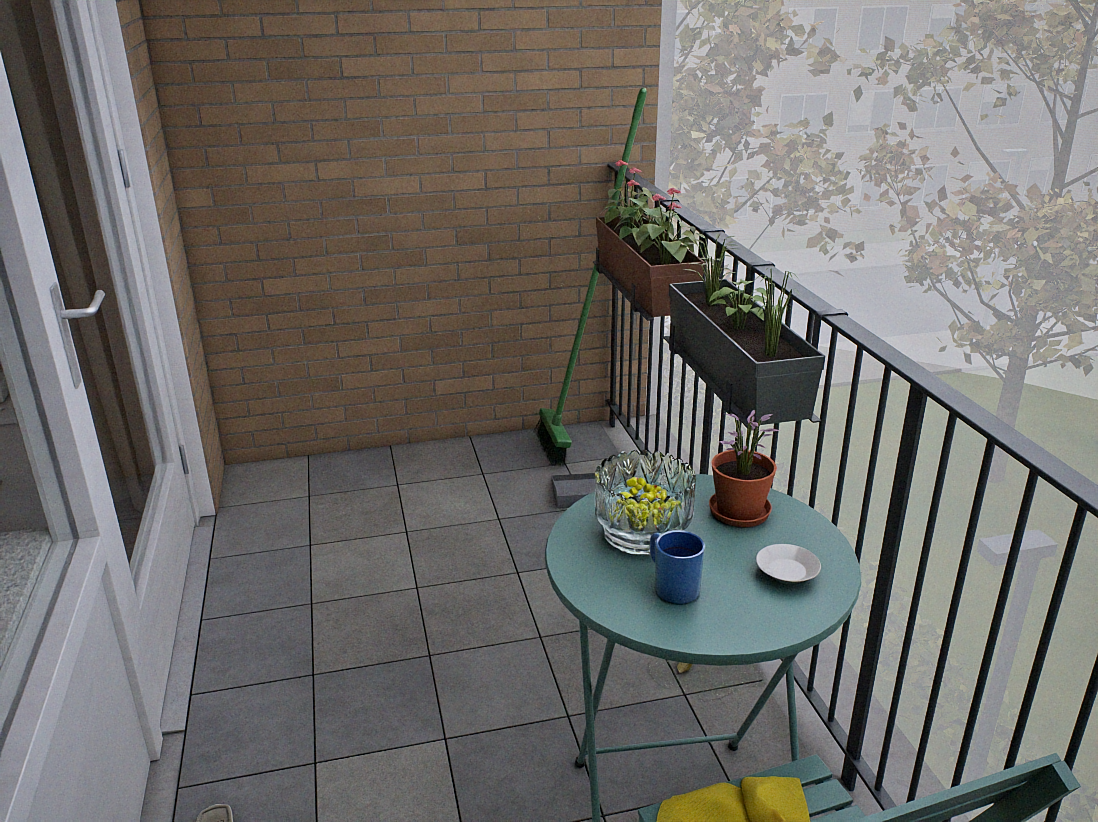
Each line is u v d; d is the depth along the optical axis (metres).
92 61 2.352
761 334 2.066
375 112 3.014
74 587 1.757
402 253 3.231
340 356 3.338
